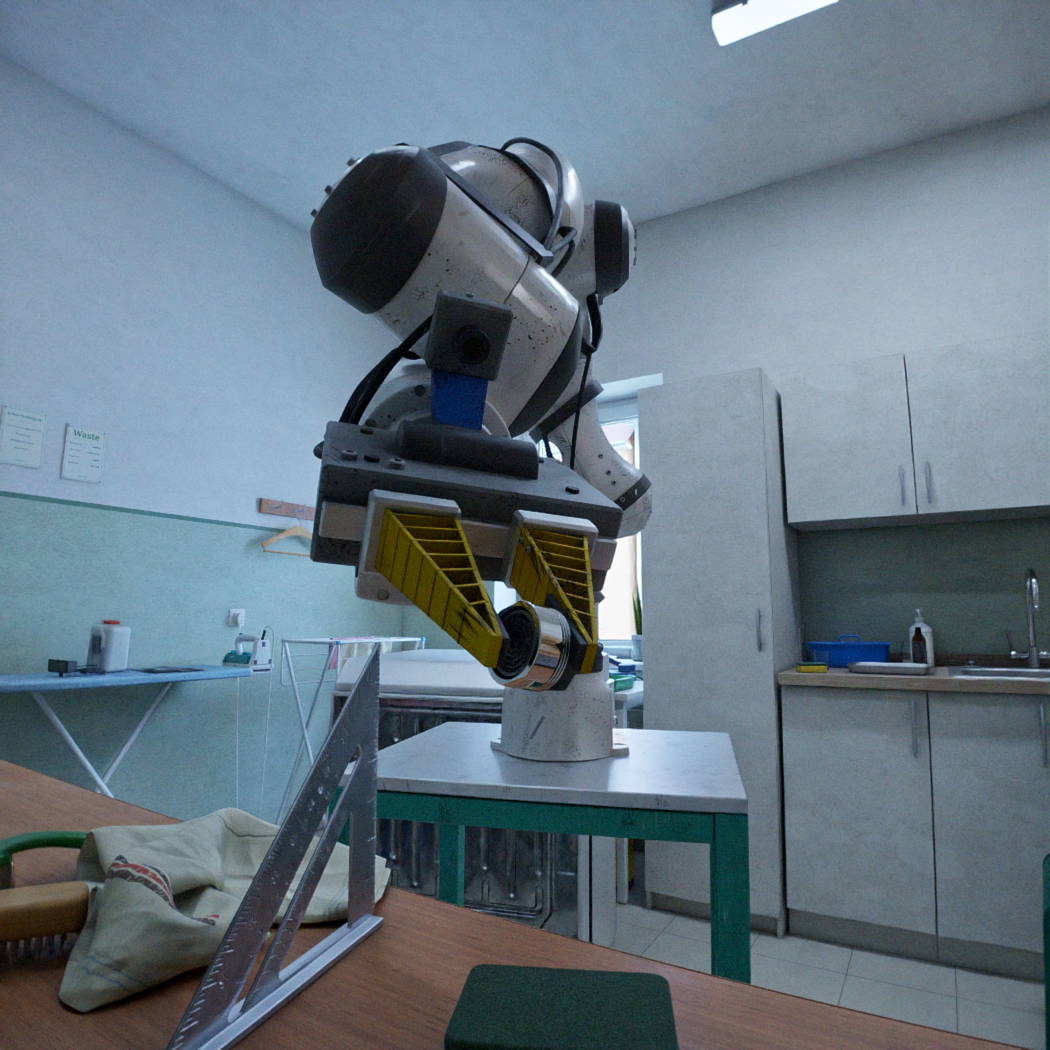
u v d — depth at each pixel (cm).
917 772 206.5
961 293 265.3
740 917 63.0
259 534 318.3
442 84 253.6
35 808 64.9
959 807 199.3
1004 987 183.4
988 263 261.1
